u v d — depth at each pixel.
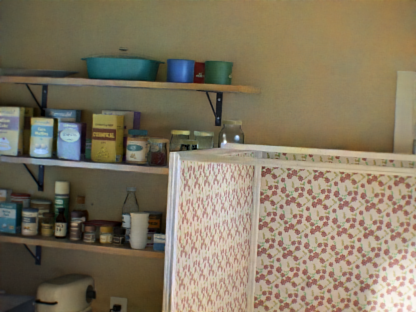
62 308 3.548
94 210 3.992
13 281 4.113
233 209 3.296
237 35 3.797
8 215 3.867
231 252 3.306
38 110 4.054
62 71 3.778
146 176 3.922
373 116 3.653
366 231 3.436
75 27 3.995
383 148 3.646
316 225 3.485
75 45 3.997
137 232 3.637
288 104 3.746
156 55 3.895
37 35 4.046
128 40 3.928
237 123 3.689
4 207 3.873
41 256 4.069
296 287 3.512
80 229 3.765
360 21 3.656
